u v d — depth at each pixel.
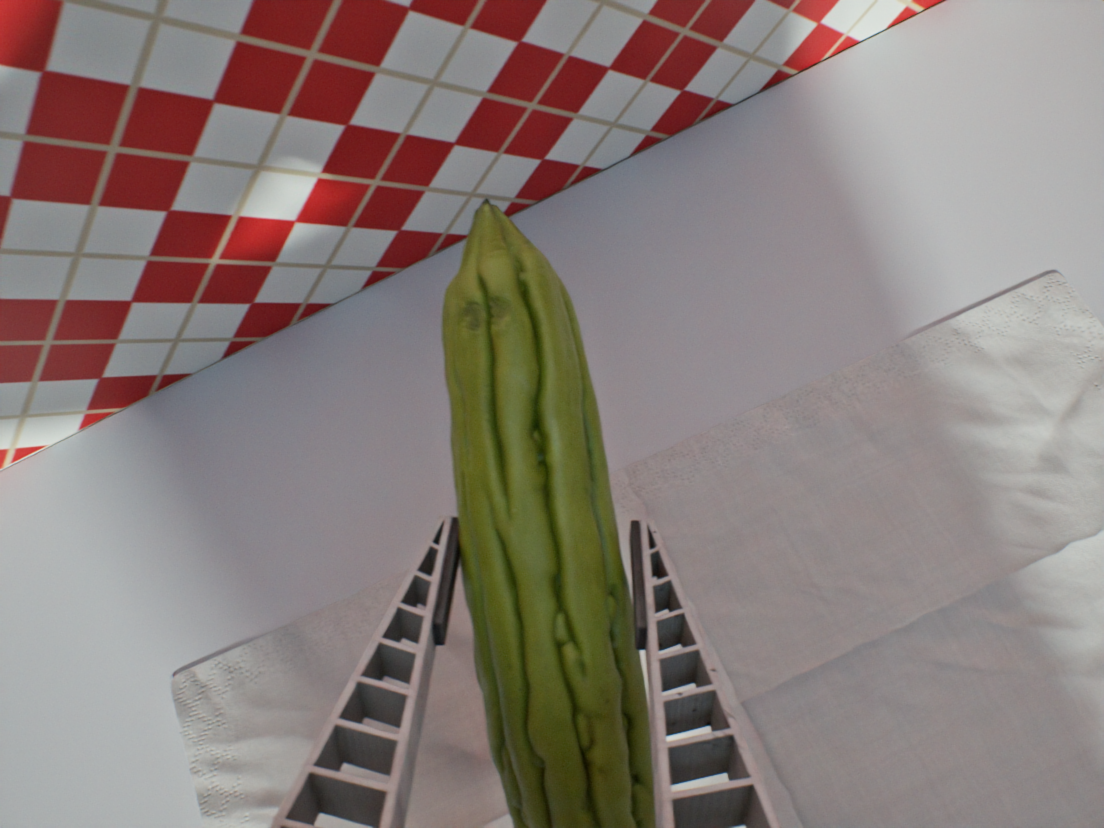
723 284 0.354
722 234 0.362
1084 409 0.318
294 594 0.327
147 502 0.347
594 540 0.187
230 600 0.329
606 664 0.186
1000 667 0.291
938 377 0.329
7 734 0.320
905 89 0.377
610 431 0.336
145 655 0.325
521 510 0.183
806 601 0.305
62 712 0.321
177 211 0.290
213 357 0.363
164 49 0.240
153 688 0.320
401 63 0.281
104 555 0.341
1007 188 0.355
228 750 0.308
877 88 0.379
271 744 0.308
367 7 0.258
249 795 0.302
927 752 0.284
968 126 0.367
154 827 0.303
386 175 0.321
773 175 0.369
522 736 0.188
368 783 0.145
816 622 0.302
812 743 0.288
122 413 0.363
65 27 0.223
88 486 0.352
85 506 0.349
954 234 0.350
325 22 0.256
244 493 0.344
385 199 0.332
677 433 0.333
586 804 0.188
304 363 0.362
